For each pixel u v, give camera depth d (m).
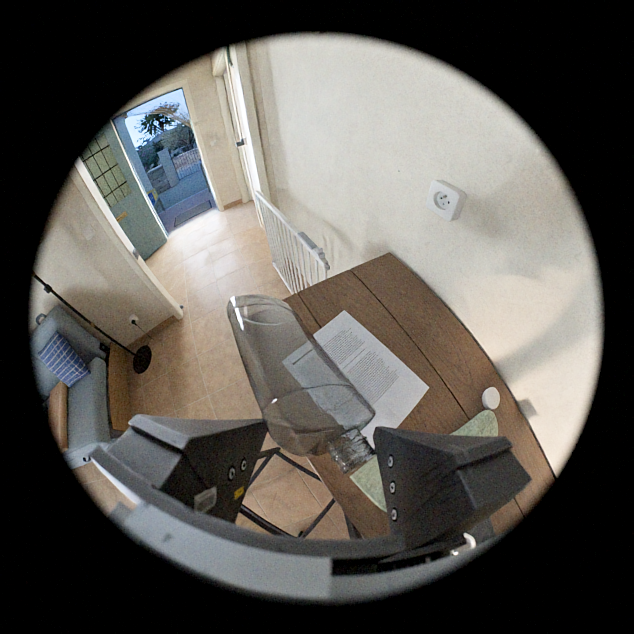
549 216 0.128
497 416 0.286
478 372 0.349
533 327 0.229
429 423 0.309
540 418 0.222
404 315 0.439
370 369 0.378
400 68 0.151
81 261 0.607
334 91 0.313
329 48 0.188
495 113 0.103
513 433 0.253
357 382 0.366
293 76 0.353
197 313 1.535
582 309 0.118
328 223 0.822
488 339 0.358
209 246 2.042
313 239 1.054
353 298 0.469
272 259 1.689
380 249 0.610
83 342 0.777
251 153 0.894
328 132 0.466
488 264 0.292
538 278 0.192
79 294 0.704
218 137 1.608
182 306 1.500
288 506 0.796
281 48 0.257
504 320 0.299
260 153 0.884
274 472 0.918
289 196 1.036
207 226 2.325
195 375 1.246
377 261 0.534
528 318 0.237
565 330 0.157
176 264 1.937
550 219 0.129
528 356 0.252
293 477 0.902
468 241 0.314
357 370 0.379
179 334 1.432
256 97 0.571
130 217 1.579
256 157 0.894
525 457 0.210
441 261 0.412
